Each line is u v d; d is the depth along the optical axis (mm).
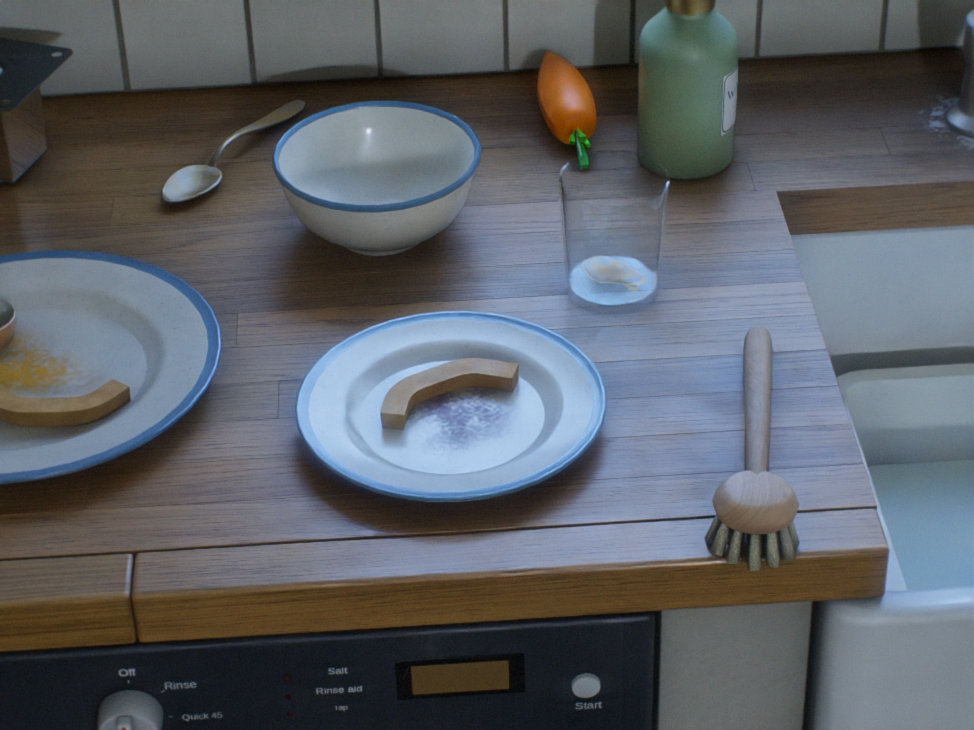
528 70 1803
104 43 1760
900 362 1755
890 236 1685
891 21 1794
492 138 1719
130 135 1737
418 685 1363
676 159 1648
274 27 1762
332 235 1550
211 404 1449
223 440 1417
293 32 1766
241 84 1794
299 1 1750
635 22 1780
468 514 1351
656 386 1452
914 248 1693
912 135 1706
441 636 1342
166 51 1768
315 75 1790
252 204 1649
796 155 1686
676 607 1332
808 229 1667
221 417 1437
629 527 1337
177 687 1352
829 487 1363
